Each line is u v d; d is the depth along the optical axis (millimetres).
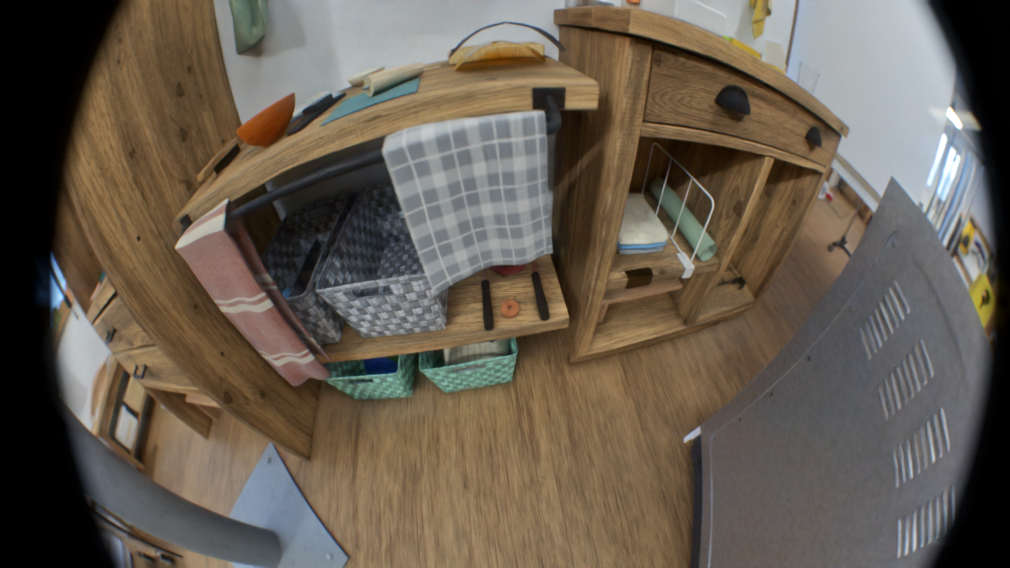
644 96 332
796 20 393
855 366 171
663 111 351
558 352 916
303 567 415
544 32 273
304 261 634
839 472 149
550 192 845
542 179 316
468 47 503
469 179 299
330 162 617
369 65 488
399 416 774
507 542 566
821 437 208
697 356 877
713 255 655
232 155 328
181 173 235
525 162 295
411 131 262
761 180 461
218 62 262
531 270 722
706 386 803
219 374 356
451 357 792
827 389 220
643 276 606
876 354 133
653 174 823
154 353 188
